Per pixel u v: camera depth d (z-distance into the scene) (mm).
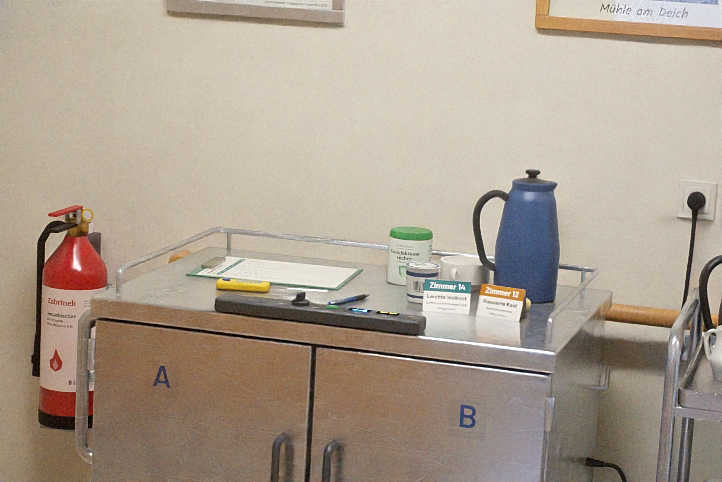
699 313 3836
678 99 3956
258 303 3468
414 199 4154
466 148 4103
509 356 3343
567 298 3541
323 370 3453
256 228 4271
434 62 4093
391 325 3397
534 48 4026
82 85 4338
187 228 4319
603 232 4046
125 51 4295
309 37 4165
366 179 4179
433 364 3389
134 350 3559
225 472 3543
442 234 4149
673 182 3986
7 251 4460
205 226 4306
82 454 3723
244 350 3493
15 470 4546
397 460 3438
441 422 3402
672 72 3951
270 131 4225
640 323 3968
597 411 3932
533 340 3402
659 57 3953
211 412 3533
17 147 4410
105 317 3566
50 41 4344
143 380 3564
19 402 4514
